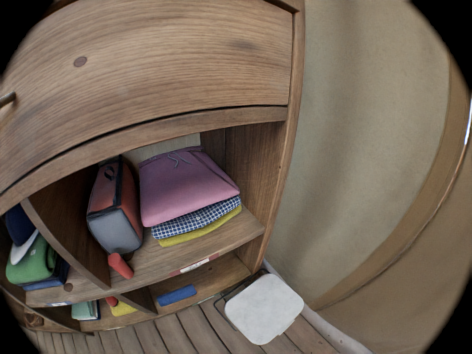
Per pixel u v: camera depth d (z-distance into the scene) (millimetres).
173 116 159
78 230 203
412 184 158
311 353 330
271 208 362
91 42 59
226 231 394
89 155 120
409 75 94
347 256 327
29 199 80
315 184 383
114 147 134
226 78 158
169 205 326
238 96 179
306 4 169
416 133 129
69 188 207
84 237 218
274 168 313
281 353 358
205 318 500
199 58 130
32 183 77
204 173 438
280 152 285
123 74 100
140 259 309
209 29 113
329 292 398
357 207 279
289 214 507
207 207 393
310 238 428
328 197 343
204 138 578
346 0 93
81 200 253
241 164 415
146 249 334
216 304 557
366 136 219
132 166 518
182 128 168
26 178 68
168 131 161
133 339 352
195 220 363
